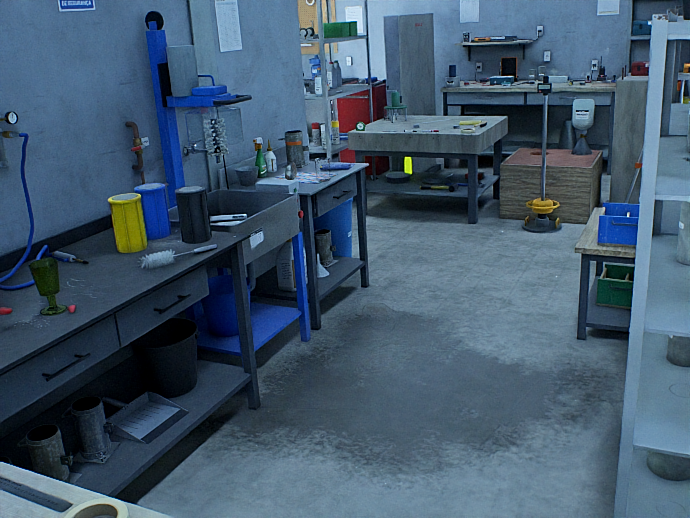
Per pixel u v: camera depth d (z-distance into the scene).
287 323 3.587
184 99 3.239
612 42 7.129
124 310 2.327
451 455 2.733
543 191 5.314
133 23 3.204
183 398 2.911
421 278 4.551
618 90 5.363
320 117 8.827
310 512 2.465
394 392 3.210
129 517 1.166
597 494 2.459
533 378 3.253
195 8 3.559
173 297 2.551
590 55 7.259
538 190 5.502
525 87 6.962
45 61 2.786
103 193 3.137
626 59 6.703
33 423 2.784
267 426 3.003
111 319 2.276
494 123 5.767
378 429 2.932
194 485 2.646
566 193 5.416
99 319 2.231
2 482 1.289
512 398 3.099
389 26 6.353
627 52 6.679
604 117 7.394
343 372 3.418
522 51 7.538
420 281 4.502
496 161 6.165
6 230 2.695
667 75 2.252
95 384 3.066
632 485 2.278
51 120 2.841
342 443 2.852
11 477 1.304
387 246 5.207
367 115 6.745
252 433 2.958
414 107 6.813
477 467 2.651
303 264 3.642
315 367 3.483
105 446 2.535
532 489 2.509
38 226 2.831
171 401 2.893
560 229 5.330
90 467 2.483
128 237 2.753
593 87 6.684
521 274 4.513
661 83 1.553
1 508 1.219
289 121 4.535
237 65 3.966
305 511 2.472
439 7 7.765
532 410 2.997
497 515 2.392
